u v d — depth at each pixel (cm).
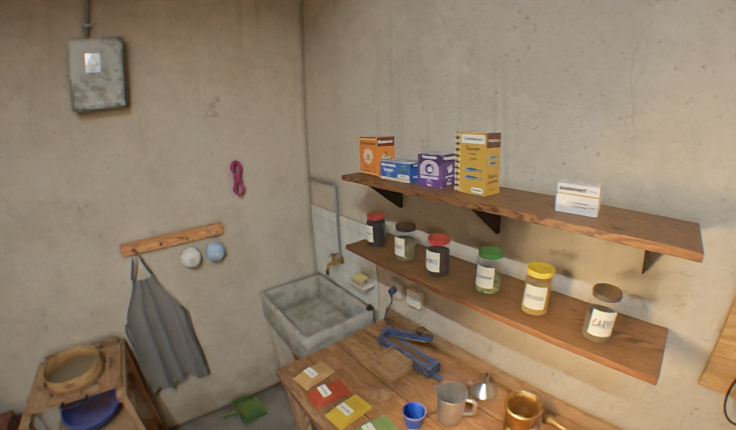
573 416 92.9
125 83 130.0
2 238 99.5
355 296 196.2
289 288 208.7
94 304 133.6
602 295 67.2
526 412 96.7
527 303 85.3
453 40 109.2
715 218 57.7
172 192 156.8
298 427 138.8
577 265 89.9
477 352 127.6
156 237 152.3
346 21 153.8
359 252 136.9
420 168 110.1
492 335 120.1
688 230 57.0
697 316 62.6
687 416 63.8
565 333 75.3
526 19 86.8
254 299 200.3
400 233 152.6
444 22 110.2
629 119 71.2
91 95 112.9
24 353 107.8
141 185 144.9
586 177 83.8
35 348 111.9
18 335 105.9
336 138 179.6
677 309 66.9
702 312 61.6
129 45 126.9
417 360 129.6
